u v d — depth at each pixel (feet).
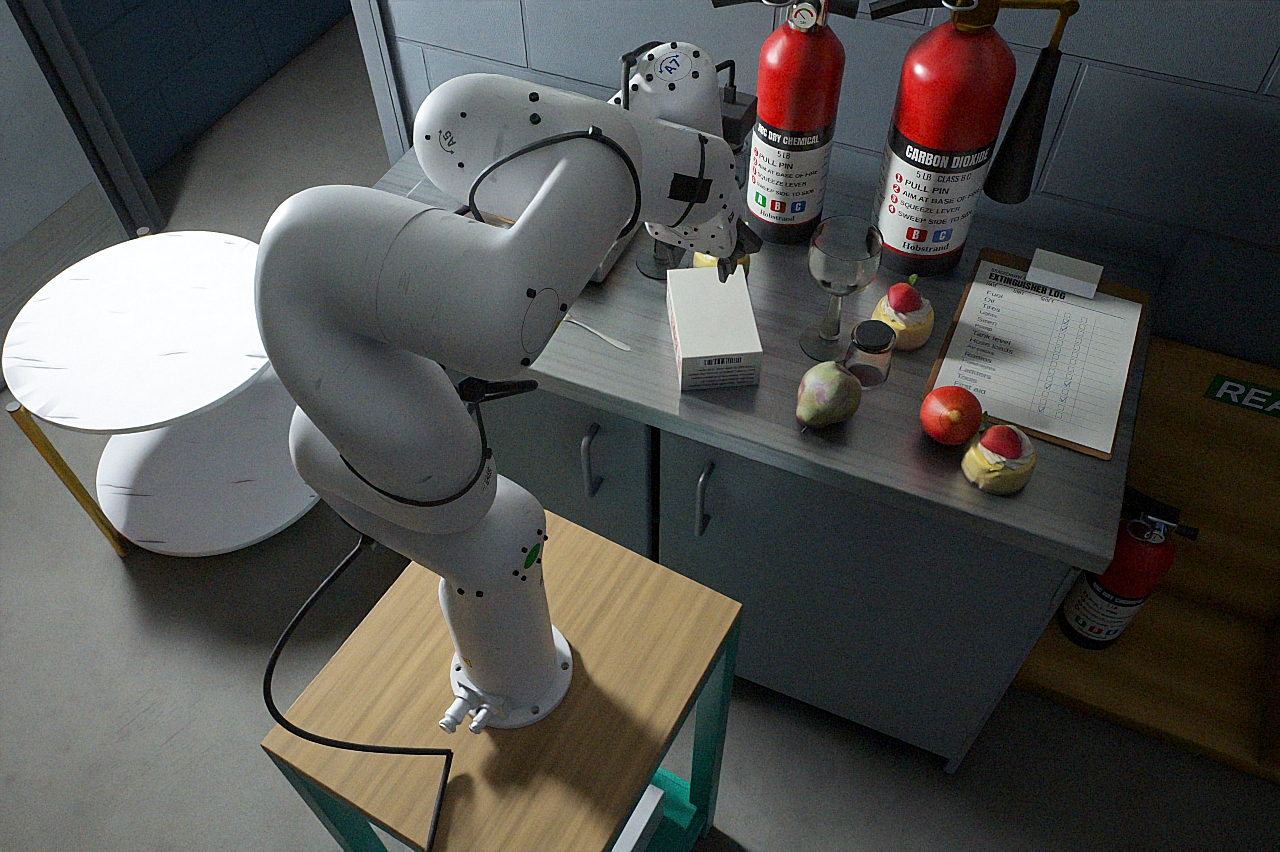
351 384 1.941
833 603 4.689
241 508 6.502
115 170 7.951
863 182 4.978
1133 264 4.572
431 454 2.086
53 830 5.438
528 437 4.724
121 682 5.984
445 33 5.370
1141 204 4.469
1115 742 5.709
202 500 6.545
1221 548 5.697
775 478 4.169
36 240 7.335
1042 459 3.864
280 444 6.838
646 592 3.589
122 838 5.408
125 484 6.631
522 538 2.588
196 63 9.222
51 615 6.273
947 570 4.145
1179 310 4.777
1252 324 4.674
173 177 9.120
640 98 2.839
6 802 5.535
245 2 9.541
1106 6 3.934
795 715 5.824
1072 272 4.445
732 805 5.498
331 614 6.265
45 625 6.229
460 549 2.563
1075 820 5.435
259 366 5.619
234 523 6.428
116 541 6.412
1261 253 4.407
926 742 5.311
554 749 3.225
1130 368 4.149
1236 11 3.763
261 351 5.693
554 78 5.291
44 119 7.108
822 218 4.795
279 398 7.104
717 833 5.404
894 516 4.029
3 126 6.835
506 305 1.737
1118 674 5.833
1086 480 3.799
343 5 10.840
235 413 7.018
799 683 5.413
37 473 6.983
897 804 5.496
